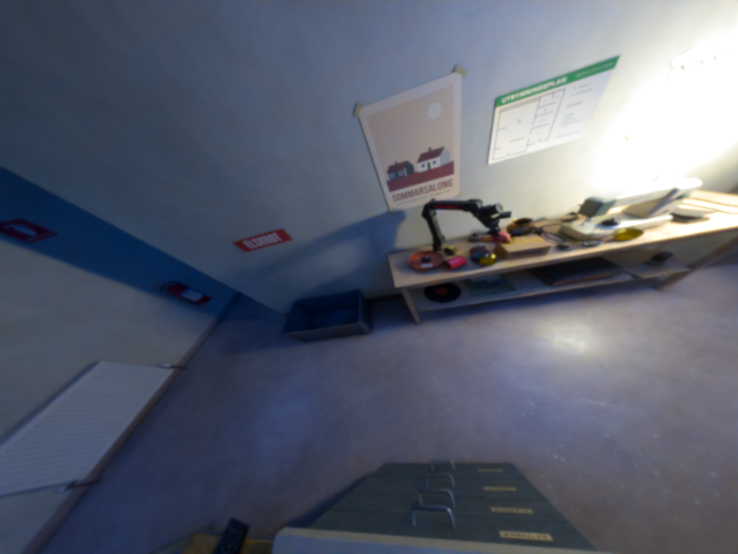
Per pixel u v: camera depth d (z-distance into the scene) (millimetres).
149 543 1026
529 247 951
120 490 1270
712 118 817
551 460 876
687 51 651
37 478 1150
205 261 1415
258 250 1346
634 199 817
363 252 1412
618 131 841
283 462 1147
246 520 994
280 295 1868
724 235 1194
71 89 661
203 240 1248
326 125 776
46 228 1525
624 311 1290
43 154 815
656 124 824
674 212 921
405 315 1780
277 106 722
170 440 1448
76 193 958
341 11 557
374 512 511
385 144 840
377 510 520
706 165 986
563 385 1073
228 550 850
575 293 1489
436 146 856
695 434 825
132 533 1079
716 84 727
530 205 1139
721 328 1081
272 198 1027
